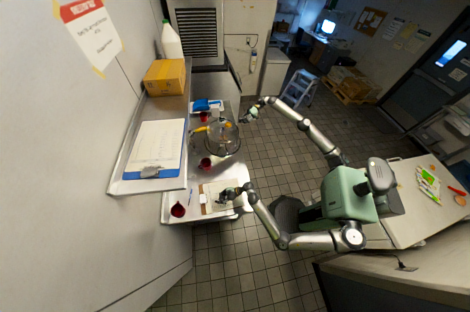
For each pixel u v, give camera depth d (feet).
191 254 4.608
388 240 2.954
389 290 2.152
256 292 4.150
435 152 6.693
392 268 2.543
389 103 9.846
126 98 1.966
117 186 1.533
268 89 9.892
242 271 4.493
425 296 1.623
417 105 8.130
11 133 0.675
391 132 8.844
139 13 2.472
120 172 1.619
